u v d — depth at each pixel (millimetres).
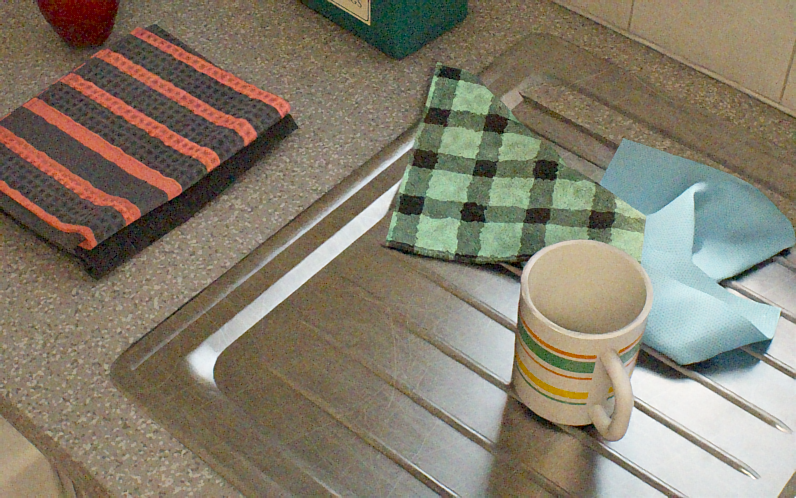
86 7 1036
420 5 1055
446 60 1078
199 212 933
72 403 797
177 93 996
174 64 1025
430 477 761
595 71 1065
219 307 859
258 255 895
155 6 1134
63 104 984
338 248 910
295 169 971
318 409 803
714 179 965
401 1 1035
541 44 1093
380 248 913
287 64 1071
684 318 833
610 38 1105
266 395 810
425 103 1034
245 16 1124
